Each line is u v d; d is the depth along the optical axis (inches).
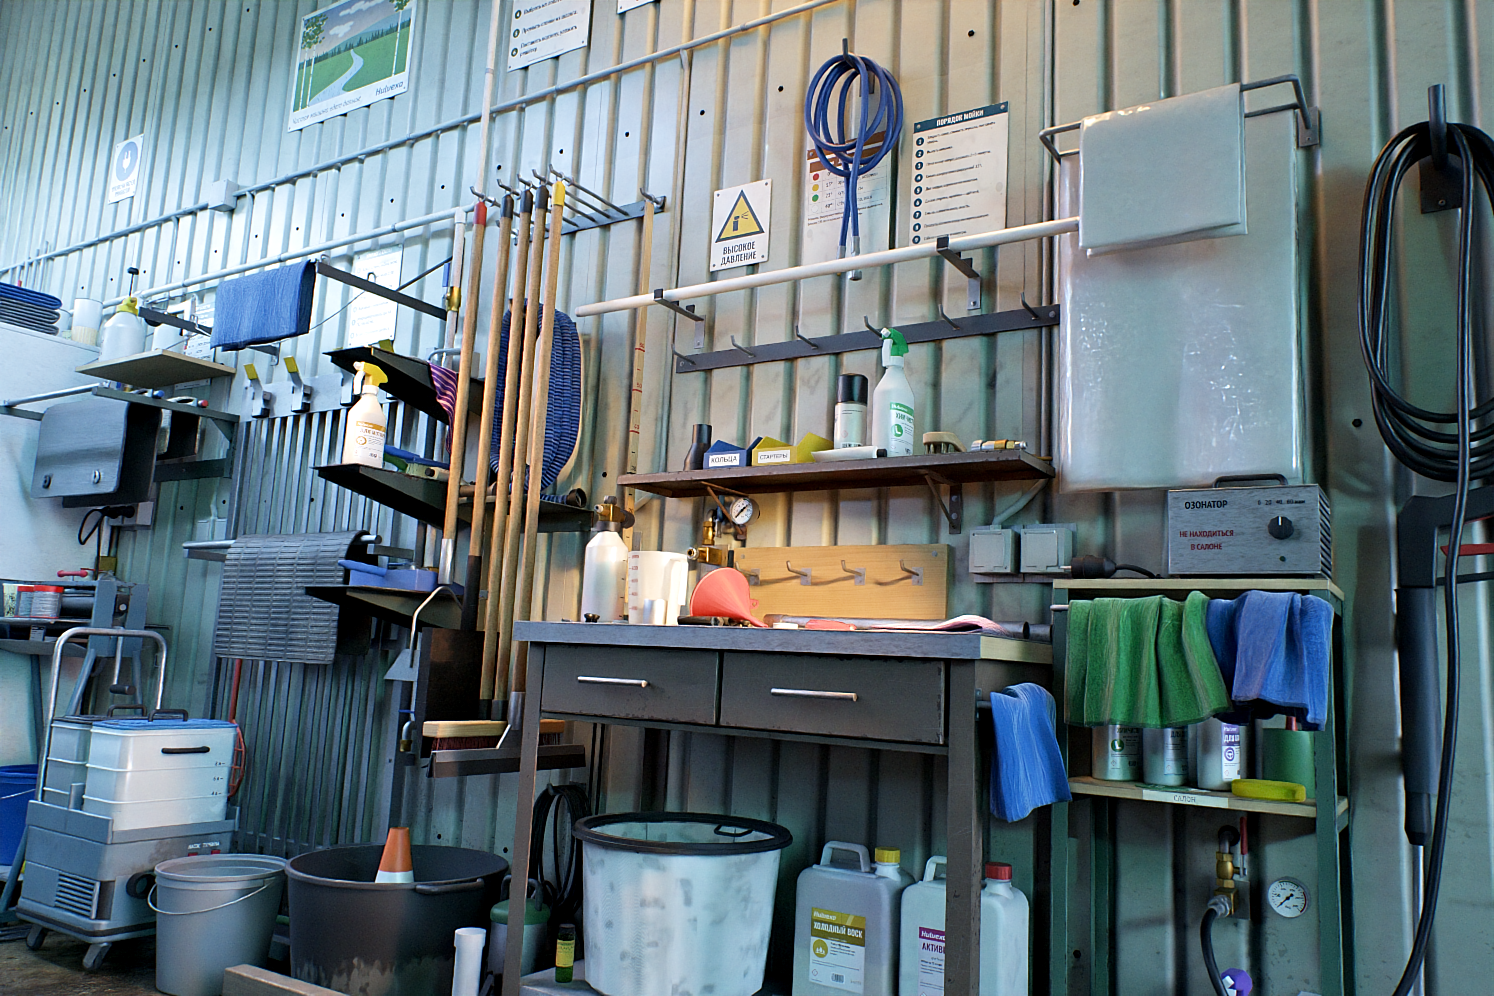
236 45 156.24
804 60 100.32
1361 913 66.43
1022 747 64.50
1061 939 66.58
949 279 88.30
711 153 104.11
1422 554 65.34
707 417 100.02
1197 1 80.81
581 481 106.62
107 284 165.08
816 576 89.81
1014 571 80.42
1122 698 63.44
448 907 90.57
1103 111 83.78
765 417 95.96
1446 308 69.01
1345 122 73.96
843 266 86.95
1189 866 72.04
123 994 95.50
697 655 75.42
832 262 87.53
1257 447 68.97
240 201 148.35
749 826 88.45
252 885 97.85
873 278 92.20
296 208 140.76
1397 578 68.45
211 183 153.22
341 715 116.16
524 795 82.37
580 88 115.64
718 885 76.32
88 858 101.82
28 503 143.22
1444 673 66.05
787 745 89.66
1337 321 72.30
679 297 95.86
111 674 147.31
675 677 76.14
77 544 148.08
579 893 97.31
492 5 122.51
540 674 83.40
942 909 73.24
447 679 95.48
